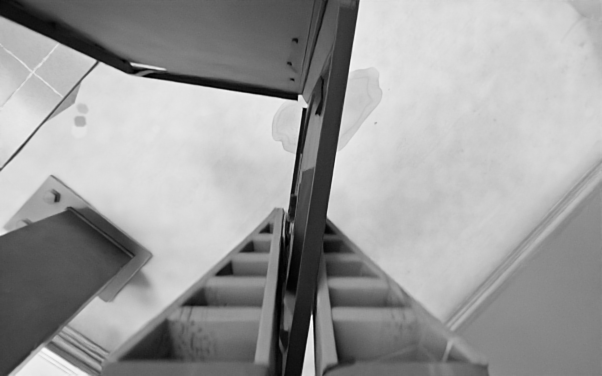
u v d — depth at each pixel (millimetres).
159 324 73
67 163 324
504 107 367
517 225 391
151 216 341
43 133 317
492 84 362
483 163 374
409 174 366
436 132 362
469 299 390
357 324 76
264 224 116
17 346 188
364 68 343
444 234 382
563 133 380
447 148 367
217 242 353
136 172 332
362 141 354
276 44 138
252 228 355
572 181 391
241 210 350
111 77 317
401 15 339
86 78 314
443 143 365
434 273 388
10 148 952
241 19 115
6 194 321
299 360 82
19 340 191
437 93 356
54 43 926
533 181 385
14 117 942
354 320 75
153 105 325
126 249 337
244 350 80
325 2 93
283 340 132
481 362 65
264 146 343
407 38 344
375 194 365
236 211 350
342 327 76
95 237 319
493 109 366
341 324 76
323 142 76
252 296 87
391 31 341
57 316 222
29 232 262
